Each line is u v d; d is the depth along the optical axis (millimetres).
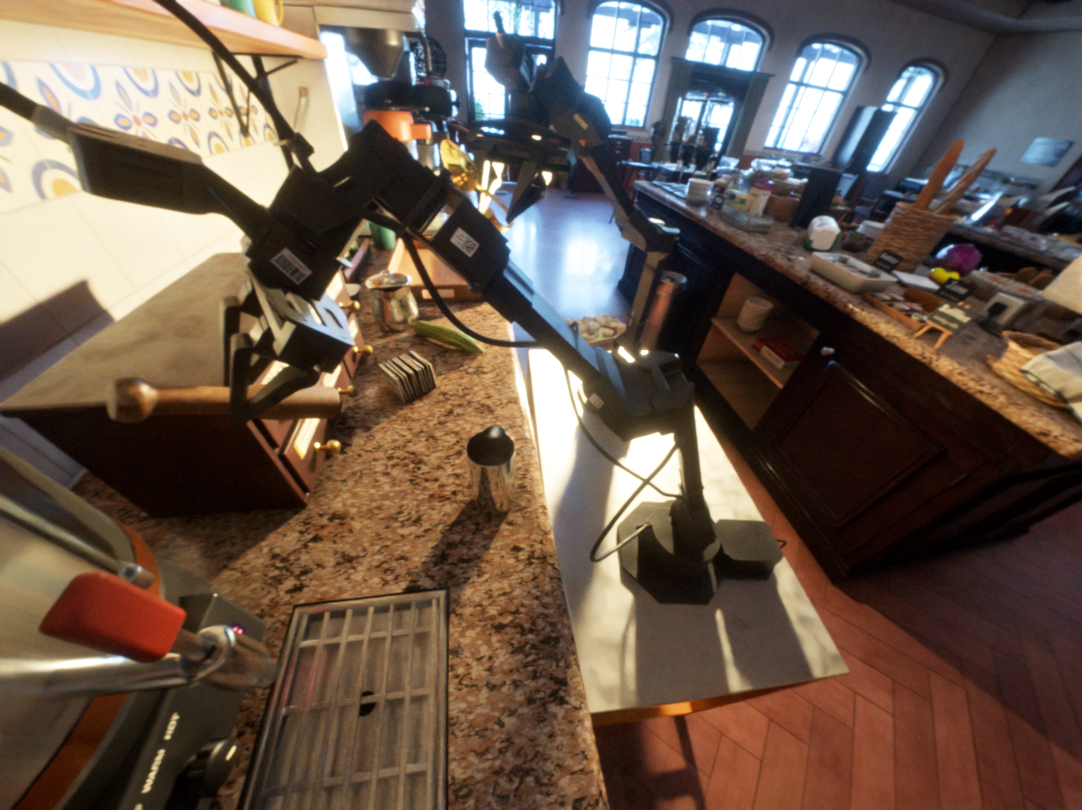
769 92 6490
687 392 328
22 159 398
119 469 355
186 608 259
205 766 220
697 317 2181
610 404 327
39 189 417
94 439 323
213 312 416
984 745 990
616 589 591
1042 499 1151
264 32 559
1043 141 5849
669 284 2124
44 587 164
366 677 347
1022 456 813
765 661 522
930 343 989
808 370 1443
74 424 307
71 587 110
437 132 1338
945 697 1084
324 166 1075
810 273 1366
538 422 877
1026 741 998
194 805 225
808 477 1474
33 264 411
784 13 5676
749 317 1858
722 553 603
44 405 284
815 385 1400
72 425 307
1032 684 1118
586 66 5846
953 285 1117
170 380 319
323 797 280
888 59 6330
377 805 280
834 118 7049
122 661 167
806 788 911
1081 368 759
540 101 422
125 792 184
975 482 924
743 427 1855
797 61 6190
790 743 985
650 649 527
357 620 385
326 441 512
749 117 6659
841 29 5922
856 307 1167
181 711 226
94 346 349
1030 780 928
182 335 375
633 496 382
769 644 541
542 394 958
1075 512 1722
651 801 881
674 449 366
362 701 315
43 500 183
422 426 580
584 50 5691
